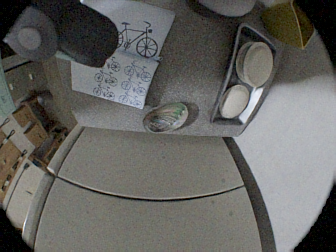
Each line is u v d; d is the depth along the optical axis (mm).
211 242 89
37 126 834
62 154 186
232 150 346
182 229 117
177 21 103
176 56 145
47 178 120
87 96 185
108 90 165
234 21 86
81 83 147
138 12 84
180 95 196
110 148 242
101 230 92
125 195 159
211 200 163
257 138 229
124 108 214
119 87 165
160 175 206
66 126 1428
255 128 241
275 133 163
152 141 284
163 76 170
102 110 214
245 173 251
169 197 169
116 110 216
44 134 991
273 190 126
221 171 223
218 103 175
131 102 187
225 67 151
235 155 323
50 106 1082
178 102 207
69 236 55
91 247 58
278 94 149
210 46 128
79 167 177
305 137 71
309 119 62
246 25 71
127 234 99
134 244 86
